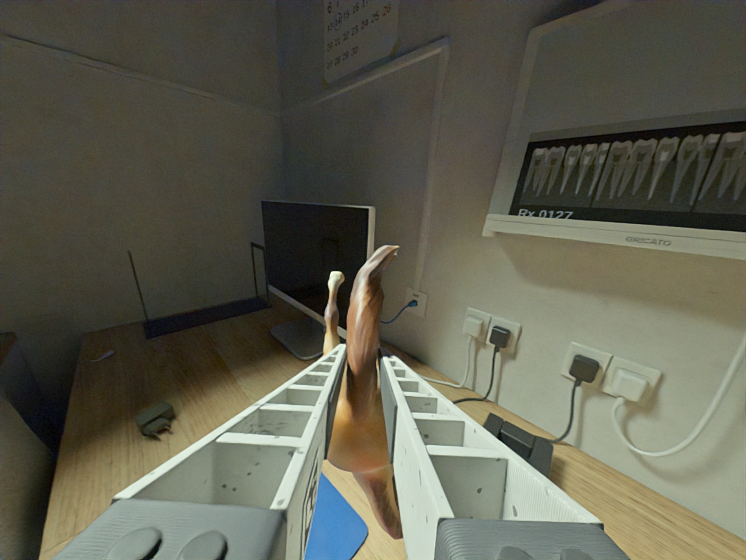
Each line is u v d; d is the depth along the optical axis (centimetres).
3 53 54.4
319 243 63.3
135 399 52.4
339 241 57.2
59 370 74.3
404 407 6.5
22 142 59.5
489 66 45.7
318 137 85.5
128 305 82.0
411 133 59.9
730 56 25.6
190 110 80.0
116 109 68.8
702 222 27.3
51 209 65.4
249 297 109.3
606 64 32.2
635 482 40.9
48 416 72.6
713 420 34.5
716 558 31.6
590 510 36.7
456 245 57.3
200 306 97.5
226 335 78.6
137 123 72.5
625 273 38.3
